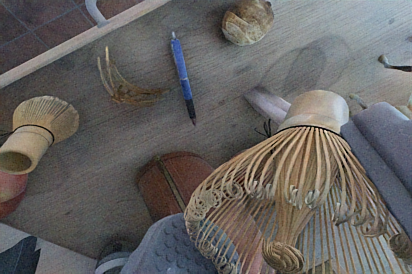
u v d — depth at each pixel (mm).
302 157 89
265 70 335
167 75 300
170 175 326
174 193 300
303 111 113
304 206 76
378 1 324
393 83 424
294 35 317
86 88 281
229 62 313
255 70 331
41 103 255
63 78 268
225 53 305
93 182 362
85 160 336
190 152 372
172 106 326
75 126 293
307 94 132
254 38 262
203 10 269
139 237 471
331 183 87
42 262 585
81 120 301
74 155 327
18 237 693
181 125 348
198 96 329
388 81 418
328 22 321
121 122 319
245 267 218
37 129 229
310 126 96
